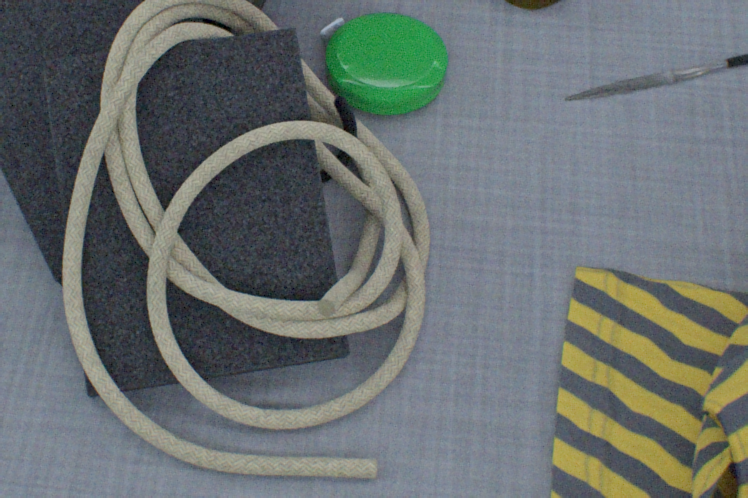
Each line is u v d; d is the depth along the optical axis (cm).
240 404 56.3
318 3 70.2
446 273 60.9
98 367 55.9
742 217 62.5
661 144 64.9
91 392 56.3
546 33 68.9
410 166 64.3
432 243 61.8
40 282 60.8
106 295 57.1
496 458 55.8
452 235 62.0
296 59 59.3
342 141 58.6
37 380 58.0
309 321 56.6
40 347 58.9
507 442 56.2
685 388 57.1
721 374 52.9
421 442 56.3
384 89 65.2
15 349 58.9
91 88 58.5
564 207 62.9
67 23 62.3
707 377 57.4
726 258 61.2
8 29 62.5
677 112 66.0
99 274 57.2
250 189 58.2
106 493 55.1
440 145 64.9
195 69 58.9
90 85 58.5
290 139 58.3
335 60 66.3
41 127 61.2
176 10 60.1
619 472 55.0
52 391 57.7
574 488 54.6
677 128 65.4
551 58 68.0
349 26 67.5
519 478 55.3
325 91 64.3
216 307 57.3
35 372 58.2
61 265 59.5
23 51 62.2
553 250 61.5
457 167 64.2
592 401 56.8
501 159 64.4
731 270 60.9
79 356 56.1
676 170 64.0
